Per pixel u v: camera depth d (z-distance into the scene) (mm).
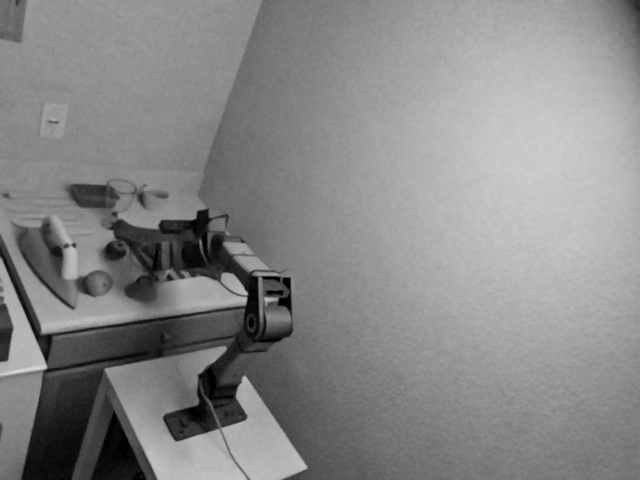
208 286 1632
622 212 1003
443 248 1292
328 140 1544
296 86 1624
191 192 2045
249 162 1824
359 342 1517
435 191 1296
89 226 1625
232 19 1695
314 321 1648
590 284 1054
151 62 1634
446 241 1284
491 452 1241
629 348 1012
